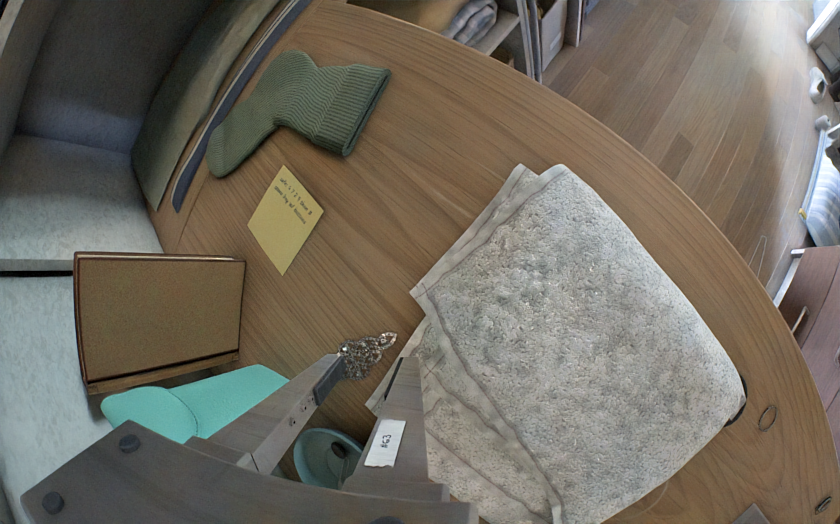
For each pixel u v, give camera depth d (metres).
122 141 0.468
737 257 0.136
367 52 0.249
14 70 0.100
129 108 0.435
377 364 0.242
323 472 0.256
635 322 0.143
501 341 0.173
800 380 0.098
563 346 0.160
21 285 0.174
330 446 0.254
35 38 0.124
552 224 0.165
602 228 0.155
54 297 0.213
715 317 0.144
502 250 0.183
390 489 0.061
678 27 0.727
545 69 0.988
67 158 0.323
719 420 0.110
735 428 0.126
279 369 0.285
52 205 0.251
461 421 0.195
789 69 0.453
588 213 0.159
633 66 0.844
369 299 0.245
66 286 0.237
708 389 0.118
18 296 0.164
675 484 0.143
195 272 0.245
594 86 0.918
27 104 0.219
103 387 0.163
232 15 0.338
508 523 0.177
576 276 0.157
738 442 0.123
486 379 0.177
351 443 0.226
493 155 0.207
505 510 0.181
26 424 0.105
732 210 0.714
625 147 0.171
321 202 0.264
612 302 0.149
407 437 0.083
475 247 0.198
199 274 0.250
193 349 0.252
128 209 0.387
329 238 0.260
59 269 0.229
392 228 0.237
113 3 0.251
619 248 0.150
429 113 0.226
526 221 0.175
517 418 0.169
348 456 0.248
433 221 0.225
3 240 0.152
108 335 0.169
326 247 0.261
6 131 0.158
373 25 0.247
